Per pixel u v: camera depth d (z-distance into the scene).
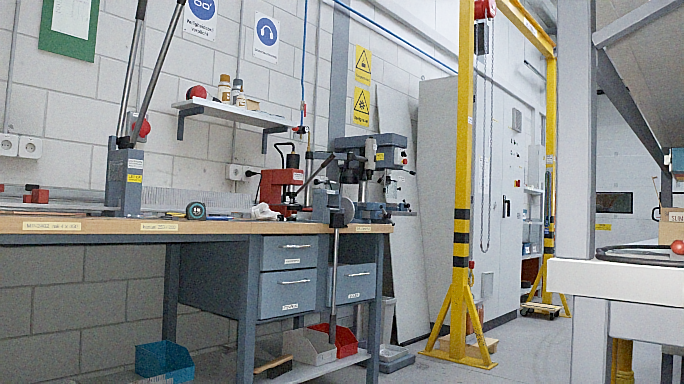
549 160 4.825
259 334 2.743
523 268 5.999
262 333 2.761
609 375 0.558
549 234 4.780
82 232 1.295
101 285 2.028
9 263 1.748
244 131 2.656
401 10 3.854
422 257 3.821
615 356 2.372
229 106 2.305
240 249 1.941
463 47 3.180
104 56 2.034
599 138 7.876
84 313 1.969
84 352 1.967
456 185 3.153
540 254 5.712
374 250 2.508
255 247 1.844
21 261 1.781
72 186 1.934
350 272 2.311
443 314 3.172
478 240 3.687
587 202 0.544
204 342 2.446
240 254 1.939
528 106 6.609
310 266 2.086
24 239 1.222
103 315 2.034
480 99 3.715
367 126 3.573
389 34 3.817
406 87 4.023
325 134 3.200
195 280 2.132
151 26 2.207
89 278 1.988
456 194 3.148
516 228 4.390
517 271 4.423
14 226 1.161
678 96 1.142
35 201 1.392
